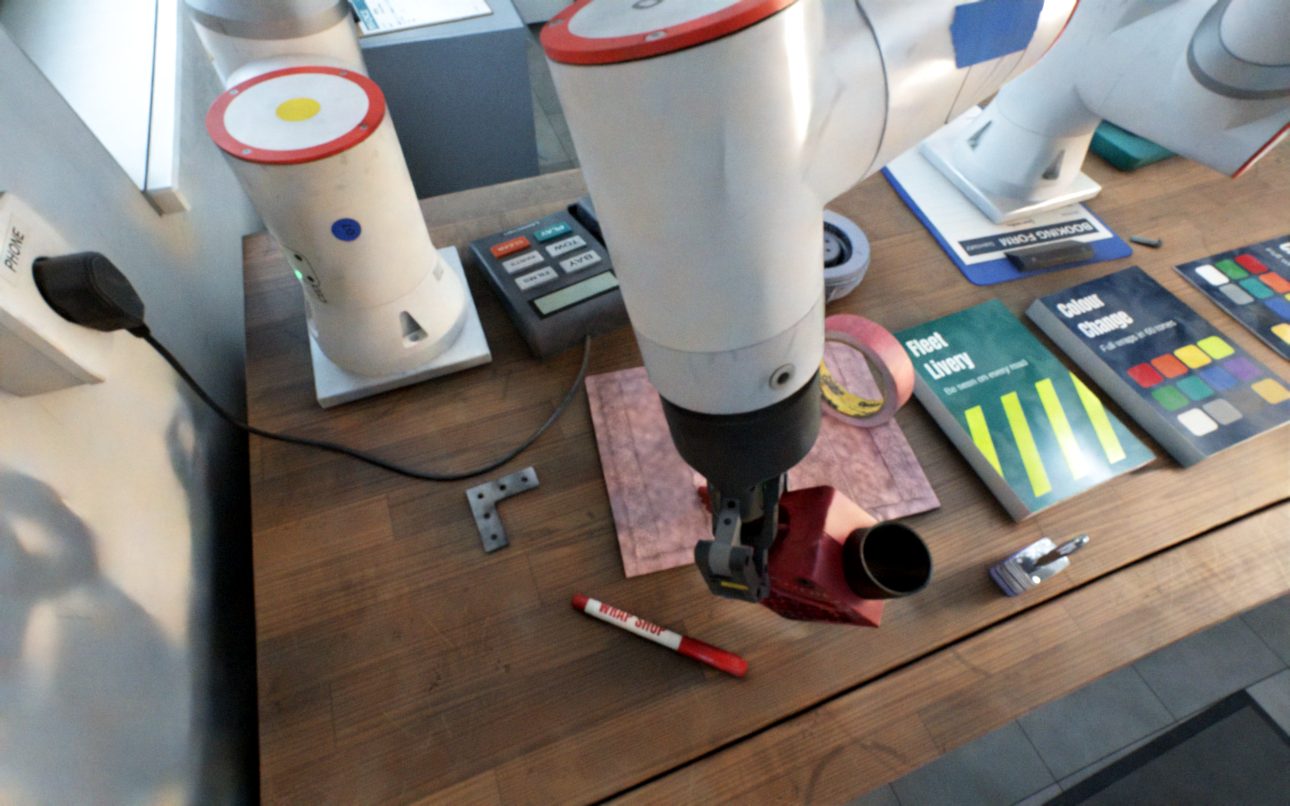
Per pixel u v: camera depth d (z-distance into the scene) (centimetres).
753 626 45.5
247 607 53.9
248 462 63.0
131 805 35.0
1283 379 58.0
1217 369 58.4
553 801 38.8
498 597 45.9
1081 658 45.1
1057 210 74.0
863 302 64.6
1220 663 134.6
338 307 49.2
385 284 48.2
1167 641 46.1
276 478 50.6
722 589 31.6
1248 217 75.0
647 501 50.4
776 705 42.5
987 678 44.0
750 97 15.0
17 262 32.2
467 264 65.3
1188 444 53.8
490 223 69.1
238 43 43.6
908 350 58.2
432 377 56.0
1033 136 67.9
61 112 49.3
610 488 50.9
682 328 20.7
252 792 46.6
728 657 42.9
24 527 33.3
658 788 39.5
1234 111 53.3
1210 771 122.5
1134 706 128.8
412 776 39.3
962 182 74.6
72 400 39.9
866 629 45.7
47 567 34.0
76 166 48.8
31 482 34.7
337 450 52.3
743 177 16.4
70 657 33.8
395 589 45.9
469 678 42.7
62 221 44.8
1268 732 127.0
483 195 71.8
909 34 17.5
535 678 42.9
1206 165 59.4
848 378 58.3
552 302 56.5
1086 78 61.5
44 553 34.1
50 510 35.4
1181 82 55.3
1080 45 60.4
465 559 47.4
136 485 43.6
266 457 51.6
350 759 39.7
